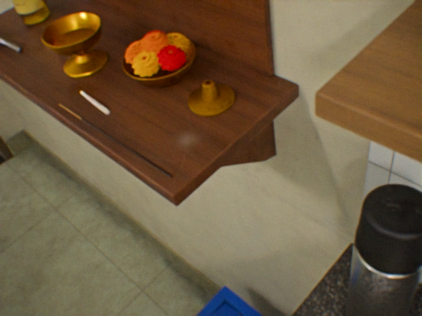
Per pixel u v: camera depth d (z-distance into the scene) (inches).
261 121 22.19
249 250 43.64
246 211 38.37
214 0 23.31
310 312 25.91
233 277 52.81
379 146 21.50
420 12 12.45
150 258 68.99
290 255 37.66
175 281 65.69
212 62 25.80
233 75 24.67
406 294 19.98
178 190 19.77
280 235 36.60
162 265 67.83
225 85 23.92
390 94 10.44
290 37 21.82
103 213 76.41
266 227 37.54
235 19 23.08
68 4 33.60
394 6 16.97
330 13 19.26
